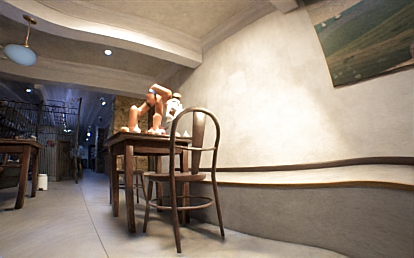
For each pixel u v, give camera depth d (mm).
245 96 2915
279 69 2440
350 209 689
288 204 983
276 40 2475
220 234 1235
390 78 1358
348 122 1649
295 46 2222
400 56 1313
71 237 947
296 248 827
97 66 4363
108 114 7802
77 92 5057
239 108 2998
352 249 664
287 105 2325
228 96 3214
